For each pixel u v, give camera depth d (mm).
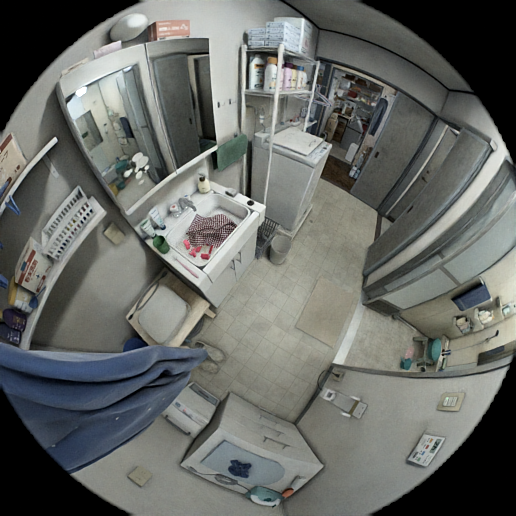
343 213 2068
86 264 566
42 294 260
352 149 2584
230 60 489
